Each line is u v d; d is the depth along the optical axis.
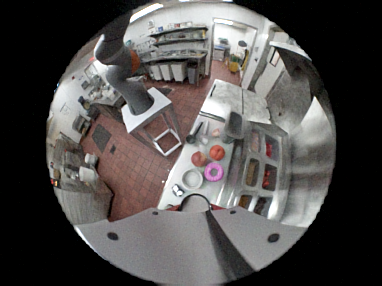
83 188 0.435
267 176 0.347
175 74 1.911
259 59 0.738
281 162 0.316
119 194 1.102
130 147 1.485
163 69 1.823
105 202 0.788
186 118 1.693
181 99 1.936
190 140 0.502
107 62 0.121
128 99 0.436
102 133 1.686
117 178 1.230
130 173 1.282
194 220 0.050
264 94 0.869
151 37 1.124
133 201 1.077
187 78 2.396
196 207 0.146
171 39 1.120
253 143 0.386
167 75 2.012
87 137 1.707
